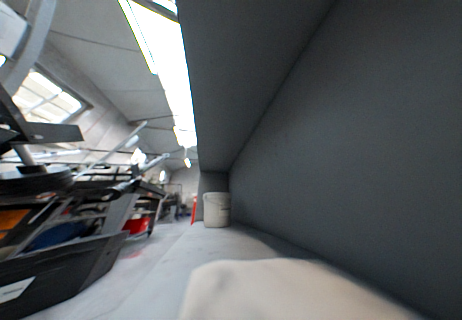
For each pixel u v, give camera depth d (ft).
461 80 0.499
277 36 1.025
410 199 0.534
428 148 0.514
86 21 10.704
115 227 4.426
